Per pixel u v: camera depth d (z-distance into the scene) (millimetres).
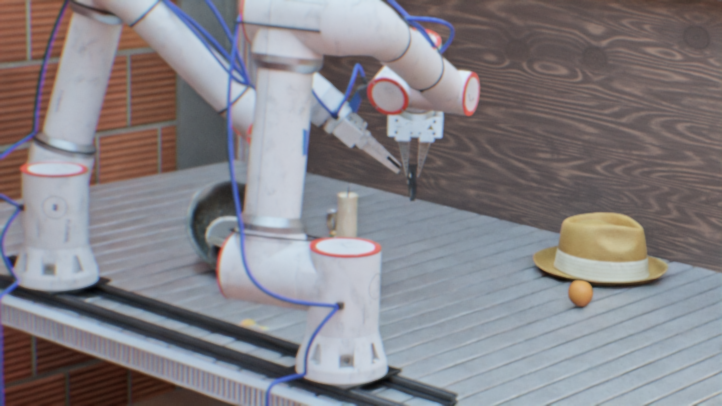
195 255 3683
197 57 3307
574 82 3975
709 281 3775
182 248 3727
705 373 3188
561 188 4046
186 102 4831
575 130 3996
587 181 4002
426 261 3776
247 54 4468
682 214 3876
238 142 4540
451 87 3202
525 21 4021
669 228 3901
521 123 4077
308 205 4156
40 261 3295
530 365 3161
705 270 3857
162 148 4814
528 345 3269
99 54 3381
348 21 2872
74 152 3400
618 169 3949
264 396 2959
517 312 3473
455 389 3012
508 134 4103
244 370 3027
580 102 3975
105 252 3660
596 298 3593
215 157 4958
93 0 3283
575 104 3984
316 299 2914
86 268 3337
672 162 3867
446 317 3398
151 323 3170
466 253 3850
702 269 3864
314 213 4088
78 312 3255
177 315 3262
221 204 3655
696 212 3855
